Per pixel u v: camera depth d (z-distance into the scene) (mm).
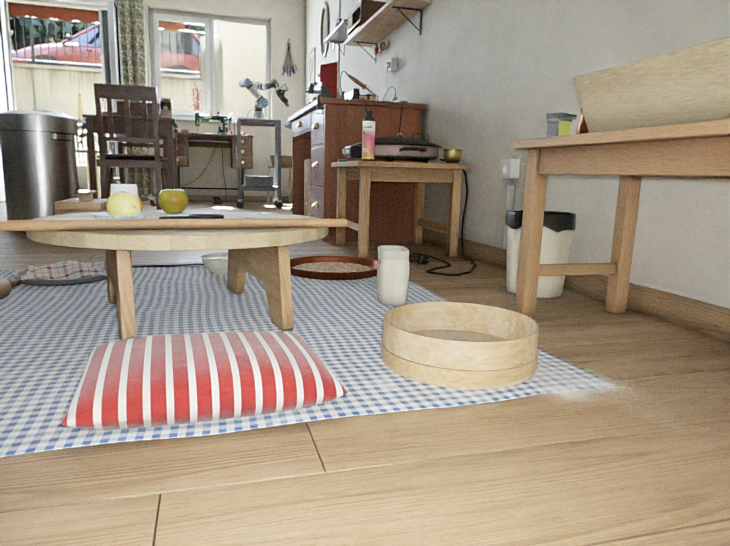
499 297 1678
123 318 1094
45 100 8756
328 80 2944
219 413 763
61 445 715
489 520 584
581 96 1207
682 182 1389
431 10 2883
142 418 726
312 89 2777
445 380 942
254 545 535
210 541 539
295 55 6417
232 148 6010
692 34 1351
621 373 1042
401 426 798
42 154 3002
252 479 650
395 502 612
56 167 3060
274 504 602
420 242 2924
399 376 993
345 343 1179
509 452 730
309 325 1312
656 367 1080
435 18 2836
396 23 3293
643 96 1042
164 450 712
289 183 6565
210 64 6299
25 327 1235
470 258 2347
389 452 722
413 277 1973
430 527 570
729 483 668
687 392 956
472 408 866
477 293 1728
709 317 1314
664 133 944
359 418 820
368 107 2881
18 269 1930
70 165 3142
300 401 798
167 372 769
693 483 666
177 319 1334
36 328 1230
